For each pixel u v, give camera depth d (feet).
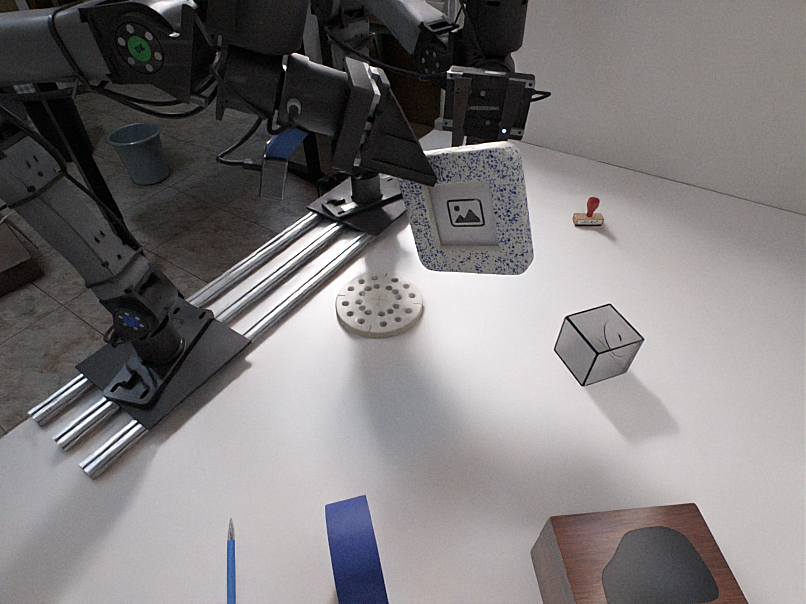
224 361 2.243
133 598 1.596
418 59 2.140
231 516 1.795
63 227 1.671
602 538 1.385
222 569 1.659
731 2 2.739
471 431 2.037
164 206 8.034
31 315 6.155
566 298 2.625
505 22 1.750
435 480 1.881
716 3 2.782
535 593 1.582
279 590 1.607
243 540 1.730
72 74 1.224
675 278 2.725
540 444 1.984
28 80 1.304
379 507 1.808
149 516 1.800
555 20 3.343
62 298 6.384
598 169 3.674
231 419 2.108
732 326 2.442
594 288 2.679
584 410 2.098
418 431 2.043
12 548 1.720
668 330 2.433
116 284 1.824
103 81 1.328
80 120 9.198
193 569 1.661
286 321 2.547
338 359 2.346
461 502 1.814
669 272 2.765
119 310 1.891
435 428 2.052
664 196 3.370
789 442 1.956
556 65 3.522
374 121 1.281
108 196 5.771
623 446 1.966
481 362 2.311
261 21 1.093
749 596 1.553
